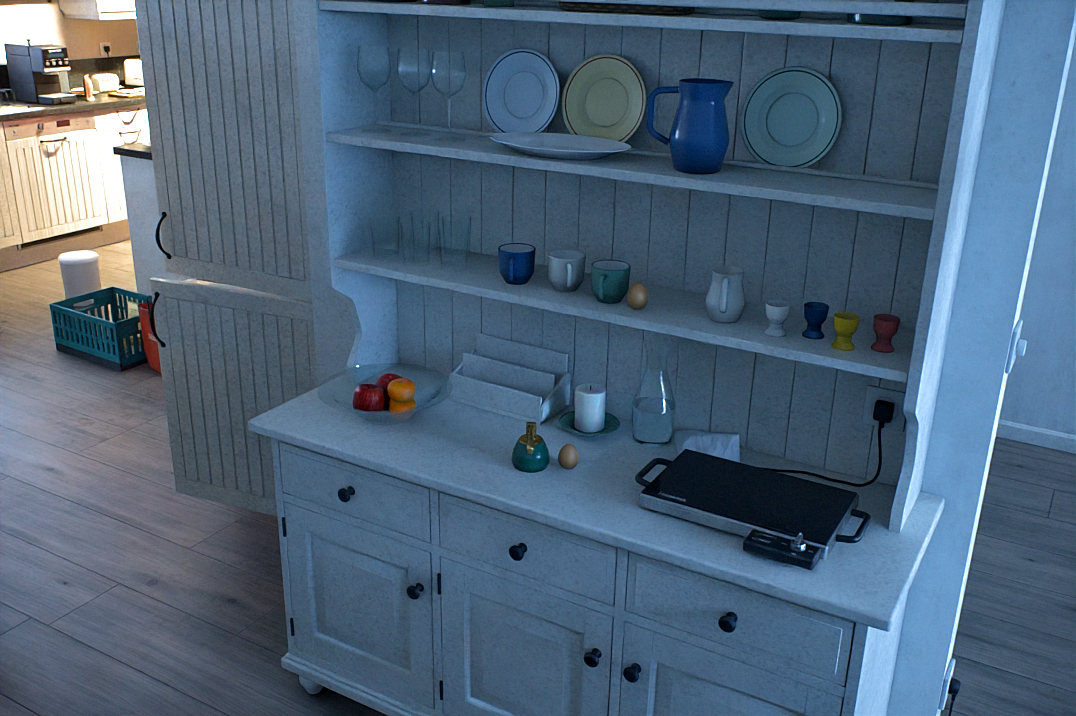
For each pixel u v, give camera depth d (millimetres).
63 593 3021
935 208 1665
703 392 2258
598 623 2033
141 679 2670
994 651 2853
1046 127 1776
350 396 2478
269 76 2658
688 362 2254
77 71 6762
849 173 1949
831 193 1772
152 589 3049
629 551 1949
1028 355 4030
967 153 1708
